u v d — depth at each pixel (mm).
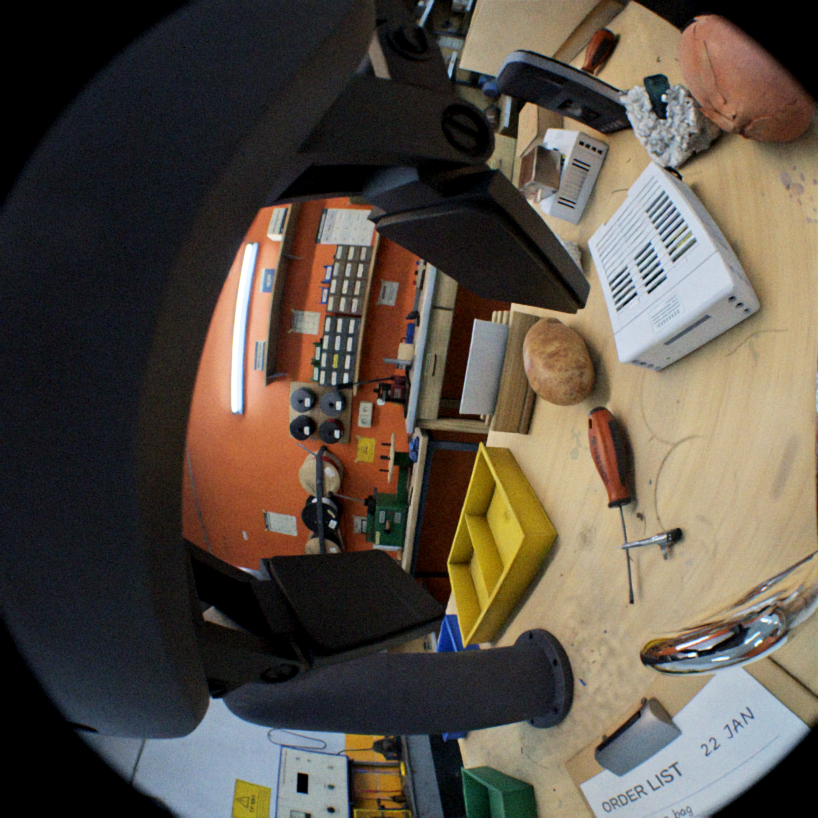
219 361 1912
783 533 70
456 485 2436
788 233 62
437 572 2609
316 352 1861
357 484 2321
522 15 132
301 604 55
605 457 198
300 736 1085
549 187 240
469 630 386
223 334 1866
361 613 60
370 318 2015
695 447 141
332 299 1789
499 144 1261
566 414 297
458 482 2431
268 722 128
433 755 1129
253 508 2258
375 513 2005
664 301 133
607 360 237
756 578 77
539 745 176
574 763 119
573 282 55
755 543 85
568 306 61
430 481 2395
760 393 97
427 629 67
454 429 1695
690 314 116
